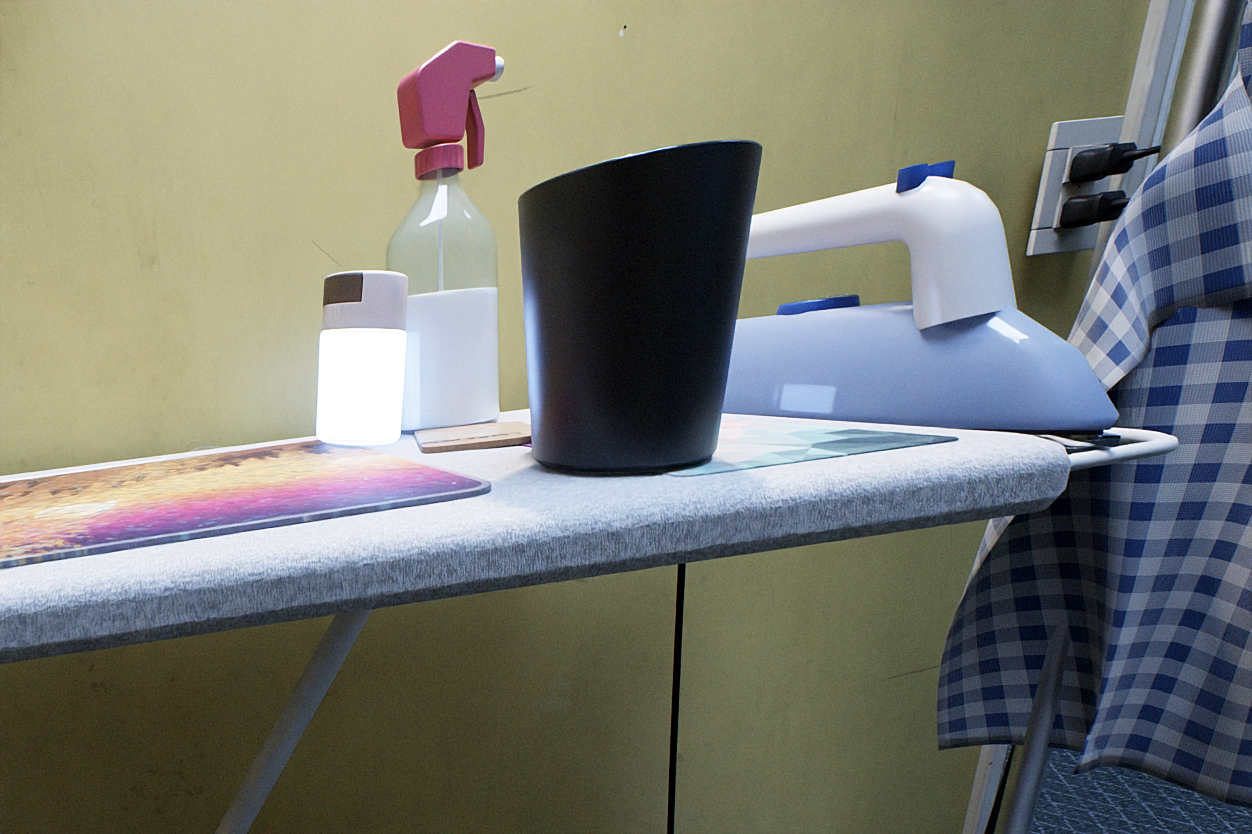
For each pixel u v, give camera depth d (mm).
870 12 562
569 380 274
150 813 702
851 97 579
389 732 706
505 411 624
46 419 581
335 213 561
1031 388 312
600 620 697
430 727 710
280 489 321
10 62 507
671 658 719
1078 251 641
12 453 586
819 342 392
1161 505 503
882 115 586
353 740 704
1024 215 625
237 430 602
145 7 506
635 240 242
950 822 830
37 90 513
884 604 729
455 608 675
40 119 519
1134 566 517
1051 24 580
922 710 776
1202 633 515
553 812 759
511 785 742
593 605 691
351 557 228
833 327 387
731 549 242
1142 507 508
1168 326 486
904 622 739
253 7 514
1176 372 487
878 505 242
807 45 564
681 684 730
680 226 237
